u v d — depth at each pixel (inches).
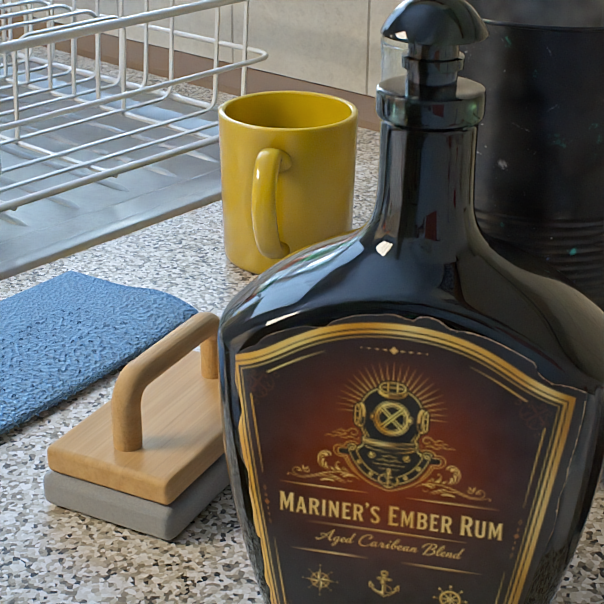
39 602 18.51
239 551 19.68
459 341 14.69
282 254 28.42
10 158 37.50
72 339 25.33
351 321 14.90
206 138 35.98
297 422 15.60
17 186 32.52
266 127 27.58
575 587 18.92
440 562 15.98
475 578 15.96
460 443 15.21
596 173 18.77
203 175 35.48
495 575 15.88
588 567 19.37
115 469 19.82
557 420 14.85
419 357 14.89
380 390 15.17
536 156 18.65
